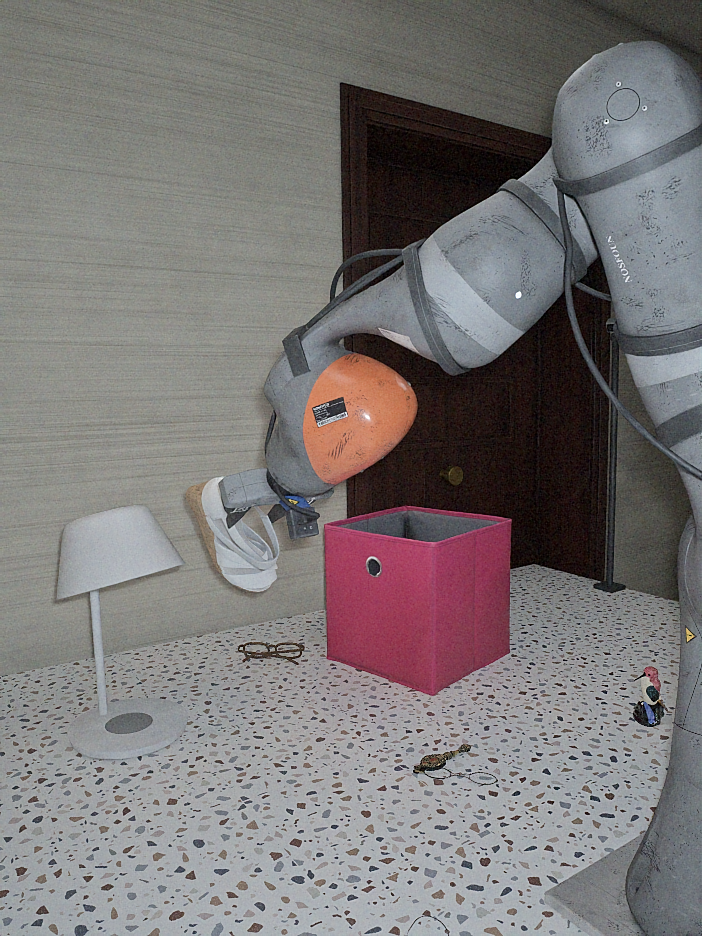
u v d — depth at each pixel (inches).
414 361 86.92
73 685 50.82
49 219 54.44
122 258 57.78
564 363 94.89
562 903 27.54
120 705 46.12
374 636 51.49
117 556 39.33
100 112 55.76
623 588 72.35
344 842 32.64
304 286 67.23
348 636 53.31
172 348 60.76
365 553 51.13
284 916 27.90
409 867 30.78
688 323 22.31
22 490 55.10
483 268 24.75
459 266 25.07
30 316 54.34
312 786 37.45
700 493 22.95
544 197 25.85
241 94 62.10
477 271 24.83
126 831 33.57
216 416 63.50
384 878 30.10
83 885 29.71
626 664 53.01
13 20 51.64
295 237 66.26
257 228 64.09
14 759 40.32
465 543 49.90
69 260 55.54
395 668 50.38
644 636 58.83
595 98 20.71
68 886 29.63
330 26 66.31
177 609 63.00
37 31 52.63
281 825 34.03
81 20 54.27
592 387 91.62
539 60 81.60
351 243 69.16
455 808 35.19
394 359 85.24
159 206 59.06
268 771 39.02
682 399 23.08
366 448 28.54
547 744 41.37
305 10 64.74
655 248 21.59
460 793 36.52
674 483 103.47
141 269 58.71
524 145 80.64
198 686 50.56
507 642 55.37
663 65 20.07
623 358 94.43
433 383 88.84
